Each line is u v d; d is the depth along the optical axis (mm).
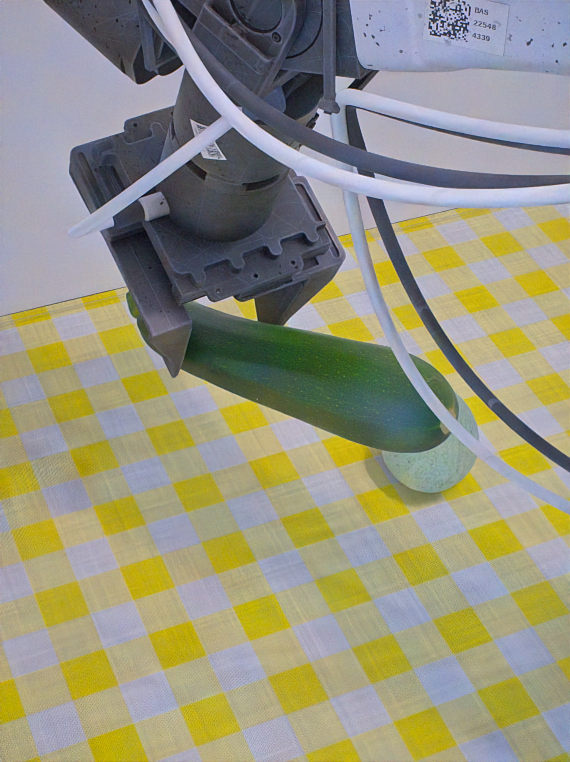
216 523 782
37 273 899
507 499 804
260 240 618
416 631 731
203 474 810
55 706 688
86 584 746
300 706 693
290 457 823
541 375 887
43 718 682
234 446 829
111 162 624
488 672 713
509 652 723
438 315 929
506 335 916
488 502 802
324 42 463
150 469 812
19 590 741
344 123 486
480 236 998
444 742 680
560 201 390
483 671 713
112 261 919
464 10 436
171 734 678
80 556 760
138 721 683
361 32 457
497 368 890
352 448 831
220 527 780
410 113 456
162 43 531
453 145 978
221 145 538
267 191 578
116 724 681
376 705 695
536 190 390
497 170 1014
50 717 683
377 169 418
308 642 723
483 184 405
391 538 779
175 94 850
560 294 951
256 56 475
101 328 905
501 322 926
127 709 688
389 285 951
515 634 732
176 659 711
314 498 799
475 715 693
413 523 788
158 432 835
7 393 856
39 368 874
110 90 829
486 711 695
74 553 762
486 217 1016
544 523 791
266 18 470
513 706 698
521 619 739
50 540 768
